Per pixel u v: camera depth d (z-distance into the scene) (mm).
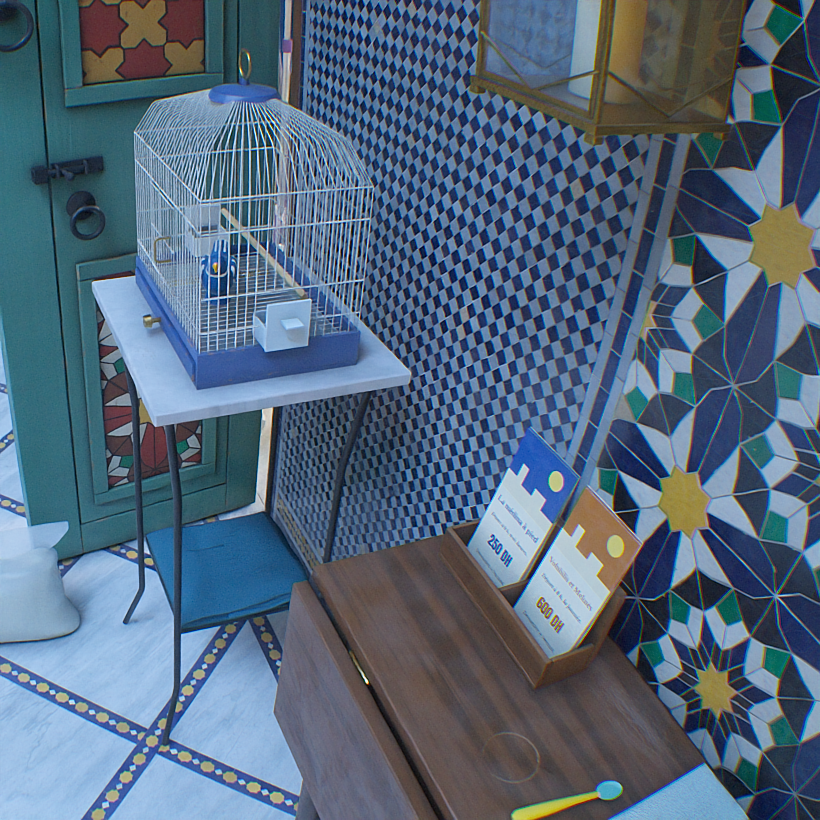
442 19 1017
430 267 1196
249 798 1487
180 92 1483
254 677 1733
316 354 1131
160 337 1238
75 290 1647
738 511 679
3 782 1530
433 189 1143
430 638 888
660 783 695
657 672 811
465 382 1156
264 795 1490
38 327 1659
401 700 821
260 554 1581
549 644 834
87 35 1370
